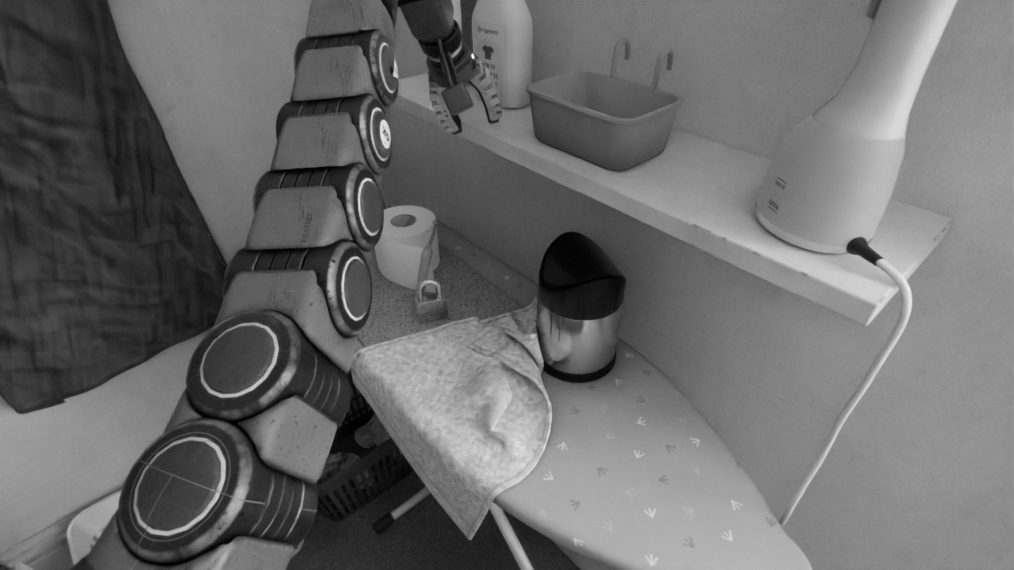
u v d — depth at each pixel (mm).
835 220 422
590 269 699
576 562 1415
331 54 343
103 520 1320
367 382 832
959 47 441
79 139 904
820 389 672
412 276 954
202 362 246
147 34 980
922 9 341
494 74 704
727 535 611
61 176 914
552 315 737
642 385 792
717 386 801
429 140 1125
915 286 541
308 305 262
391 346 848
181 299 1181
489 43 685
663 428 730
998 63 427
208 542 206
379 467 1493
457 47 559
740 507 638
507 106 721
